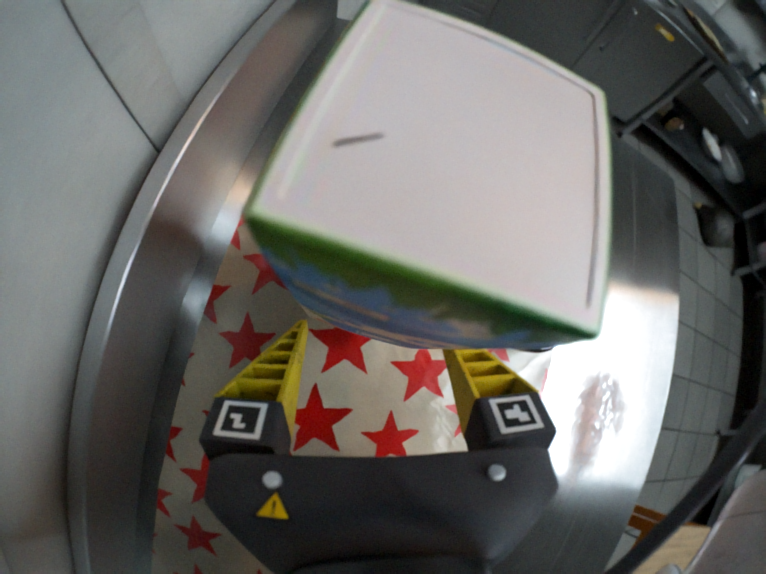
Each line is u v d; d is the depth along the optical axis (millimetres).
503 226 60
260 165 305
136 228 181
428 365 287
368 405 276
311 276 76
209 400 257
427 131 62
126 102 142
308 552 69
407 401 279
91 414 154
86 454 147
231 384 134
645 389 317
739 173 1400
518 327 64
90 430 152
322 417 267
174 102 188
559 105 69
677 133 1417
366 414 274
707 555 58
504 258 59
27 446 105
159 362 248
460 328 79
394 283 60
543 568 259
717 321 1484
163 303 235
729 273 1600
